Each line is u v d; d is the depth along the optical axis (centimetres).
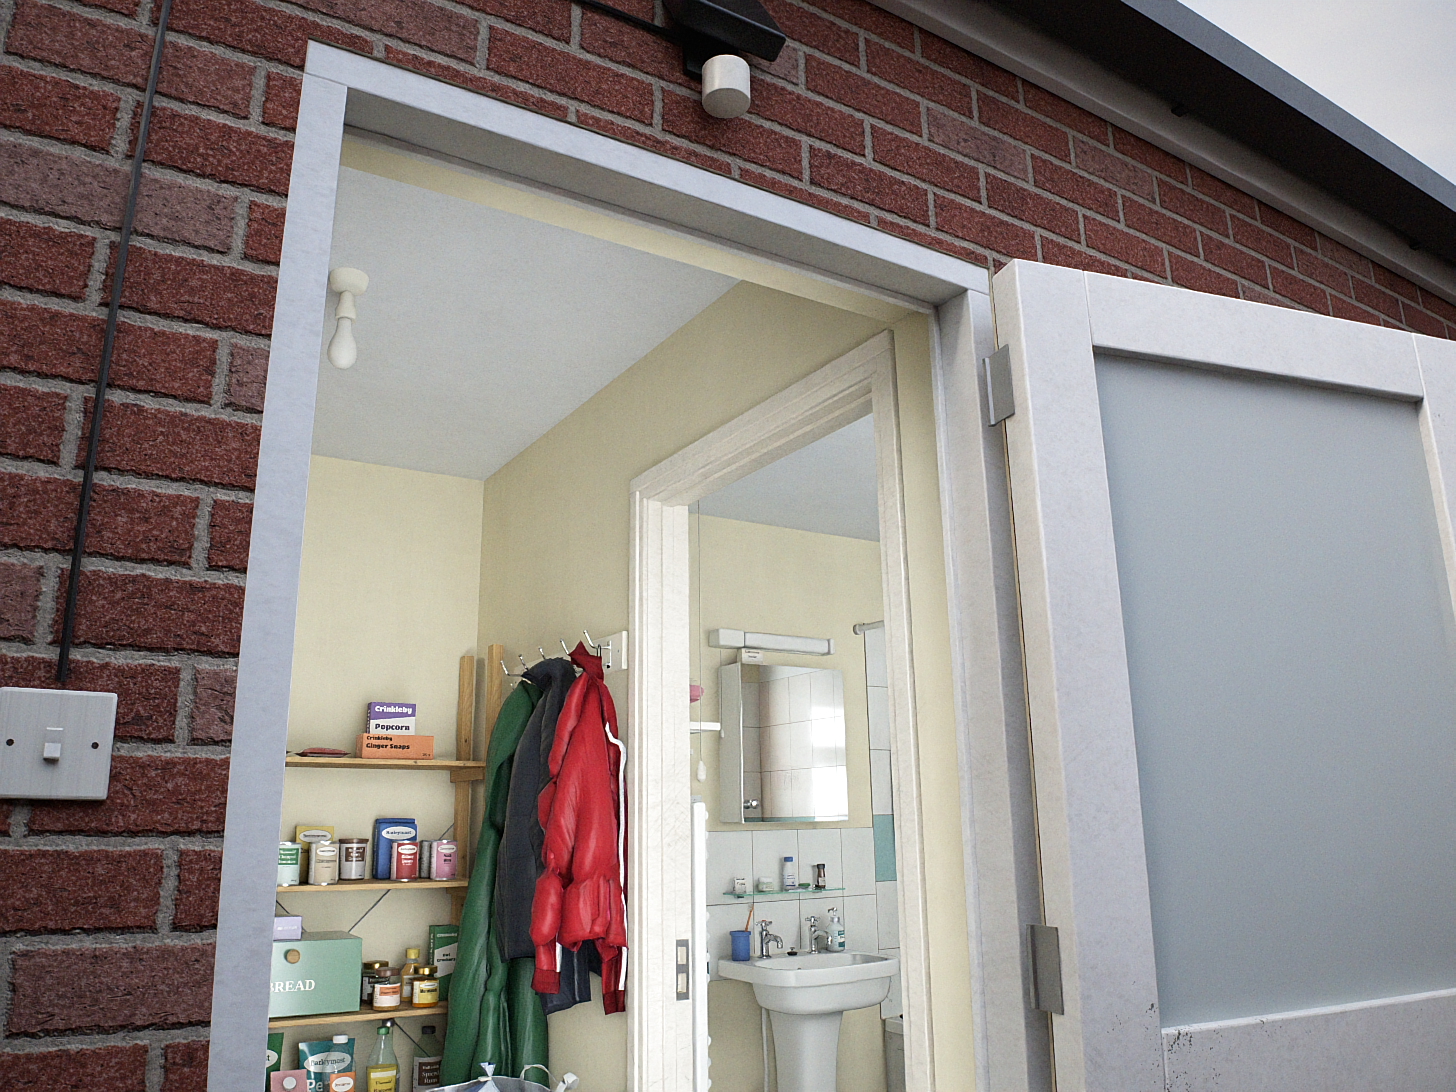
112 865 82.5
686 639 248.2
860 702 421.4
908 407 169.7
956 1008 145.0
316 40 108.2
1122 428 145.9
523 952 237.9
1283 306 204.0
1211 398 152.6
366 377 272.5
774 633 406.8
